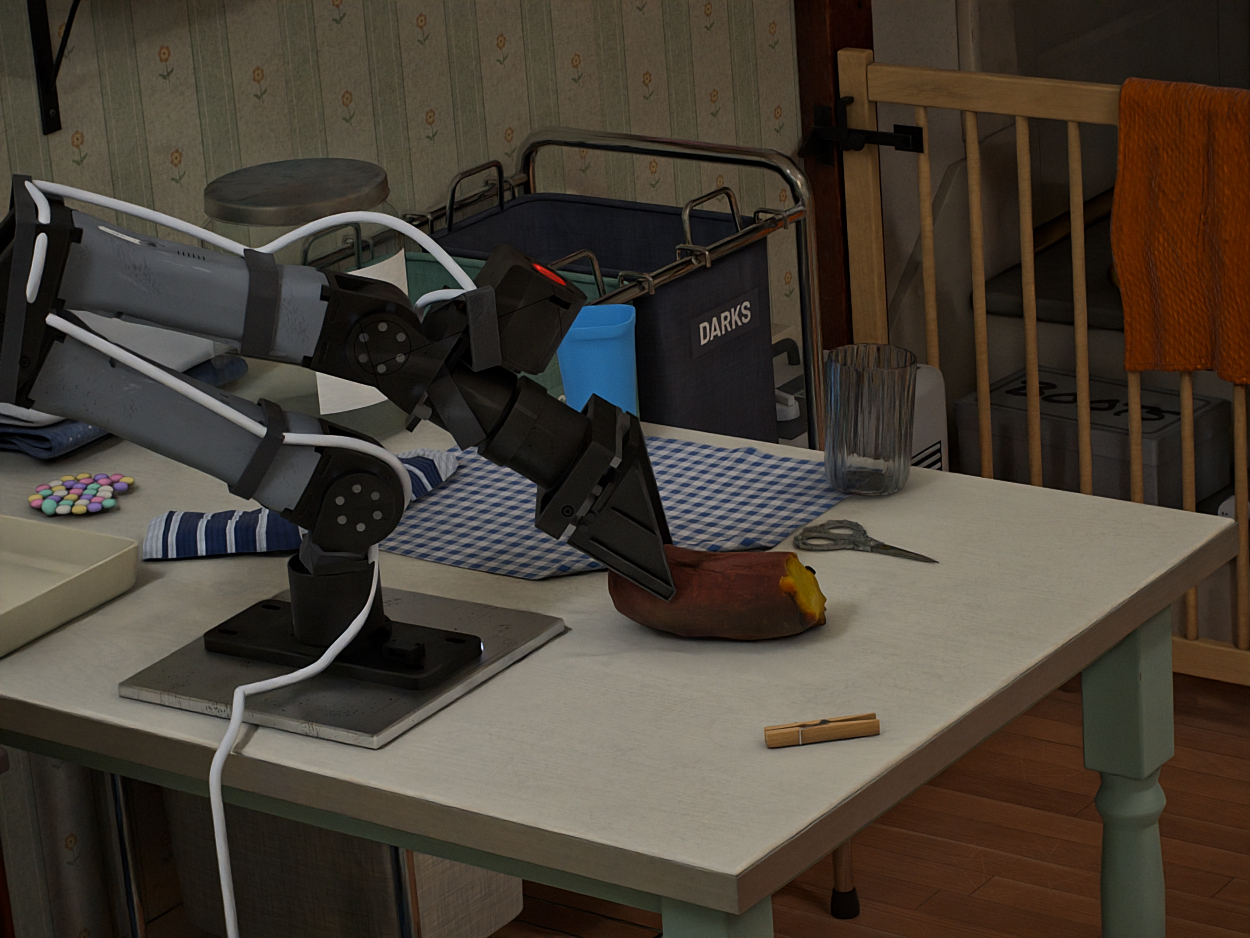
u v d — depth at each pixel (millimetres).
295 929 3513
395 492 2430
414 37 3854
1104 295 4766
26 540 2712
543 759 2320
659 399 3666
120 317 2368
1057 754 4387
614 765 2304
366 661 2440
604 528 2443
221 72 3618
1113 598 2503
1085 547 2596
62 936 3608
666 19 4219
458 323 2390
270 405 2432
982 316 4419
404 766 2326
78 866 3613
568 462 2435
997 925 3980
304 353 2386
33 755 3538
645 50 4194
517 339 2409
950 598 2524
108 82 3490
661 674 2436
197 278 2360
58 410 2369
